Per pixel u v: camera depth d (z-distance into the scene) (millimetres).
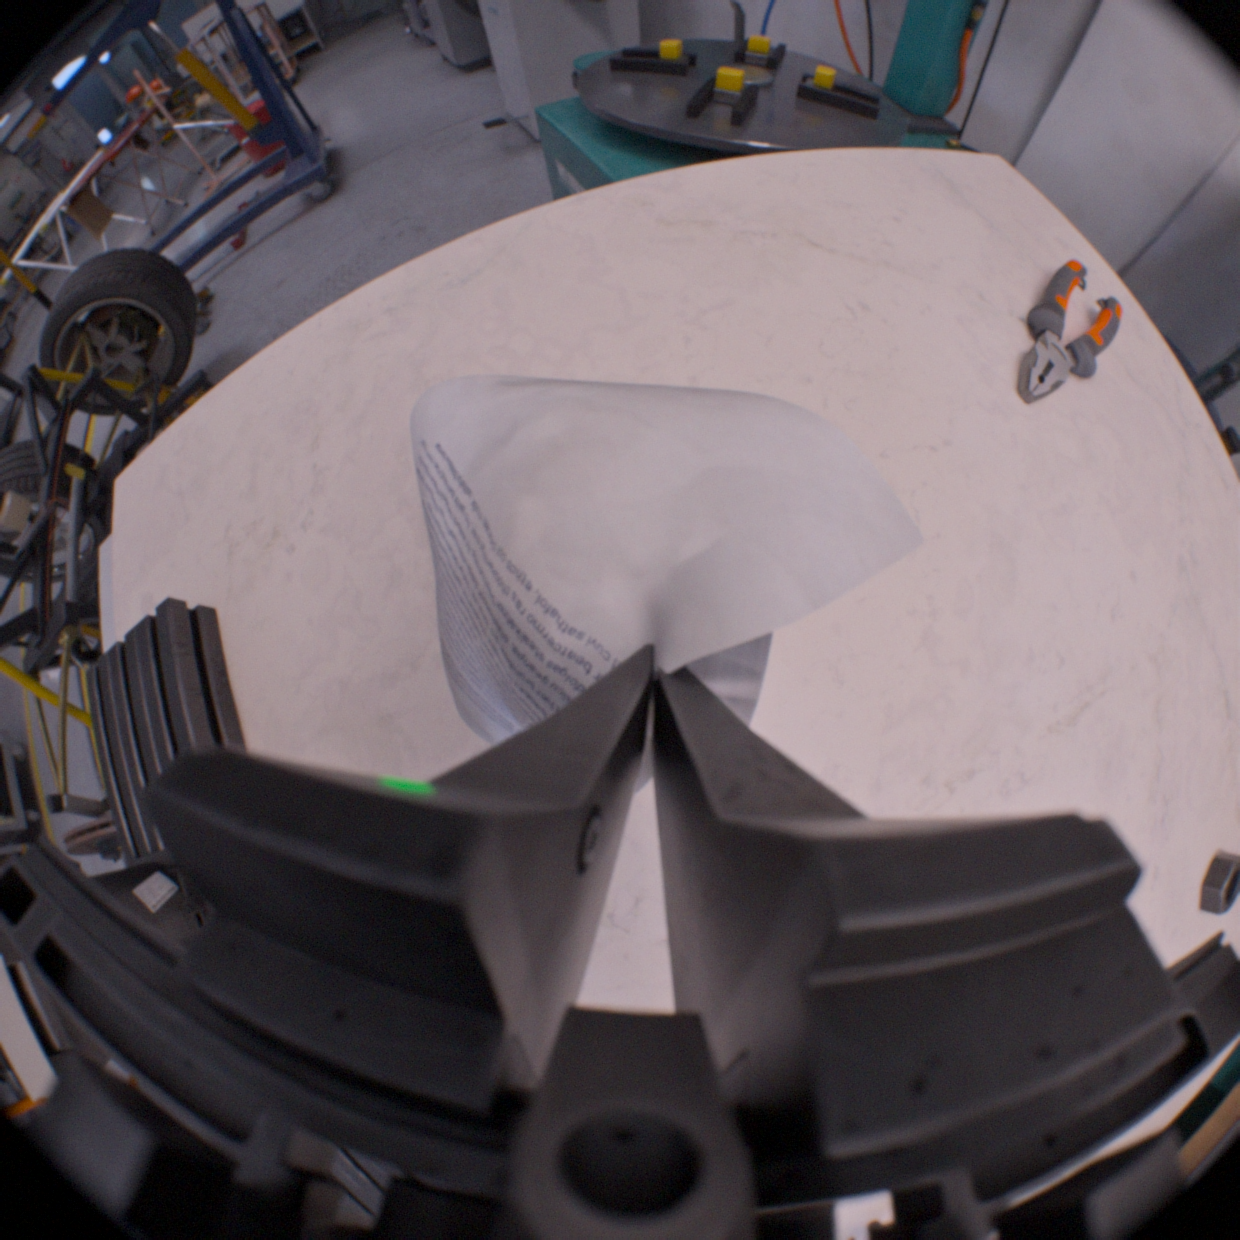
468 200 1365
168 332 958
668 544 98
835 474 106
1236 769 167
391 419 241
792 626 210
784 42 787
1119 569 204
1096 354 213
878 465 222
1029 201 267
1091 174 389
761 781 50
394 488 233
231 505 240
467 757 207
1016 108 442
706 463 103
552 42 962
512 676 115
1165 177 248
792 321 240
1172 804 173
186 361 1100
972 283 244
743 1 734
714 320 242
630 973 185
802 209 259
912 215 258
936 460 221
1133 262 443
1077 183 432
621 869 195
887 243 252
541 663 107
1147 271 433
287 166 1319
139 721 177
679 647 85
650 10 1043
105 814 542
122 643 190
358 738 211
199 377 892
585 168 603
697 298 245
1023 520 213
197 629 209
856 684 204
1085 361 211
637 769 84
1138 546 205
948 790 192
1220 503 205
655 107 484
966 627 205
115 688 181
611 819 63
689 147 560
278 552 231
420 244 1330
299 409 248
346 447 240
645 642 101
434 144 1492
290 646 221
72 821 1018
